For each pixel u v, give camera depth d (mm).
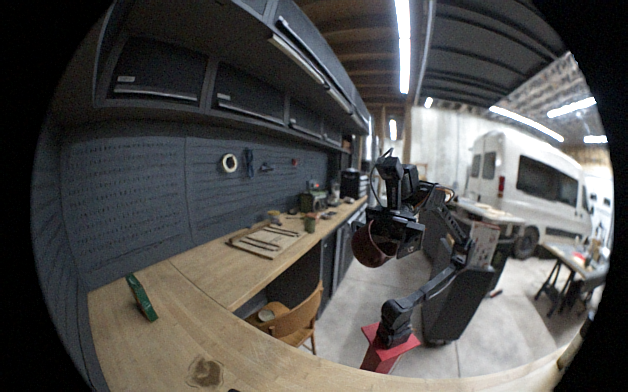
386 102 2631
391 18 842
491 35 426
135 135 450
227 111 739
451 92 1580
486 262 849
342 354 1146
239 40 496
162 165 623
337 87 1180
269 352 356
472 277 880
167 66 371
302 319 709
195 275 622
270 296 1642
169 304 420
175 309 410
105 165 335
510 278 1715
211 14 284
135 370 129
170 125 612
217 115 690
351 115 1682
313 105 1508
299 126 1374
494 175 2425
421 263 2600
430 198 350
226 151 994
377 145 3877
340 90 1247
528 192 1884
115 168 388
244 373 278
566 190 2369
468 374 664
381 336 527
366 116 2343
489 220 1175
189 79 491
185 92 500
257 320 977
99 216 329
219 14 299
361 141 3017
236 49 562
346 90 1385
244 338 386
